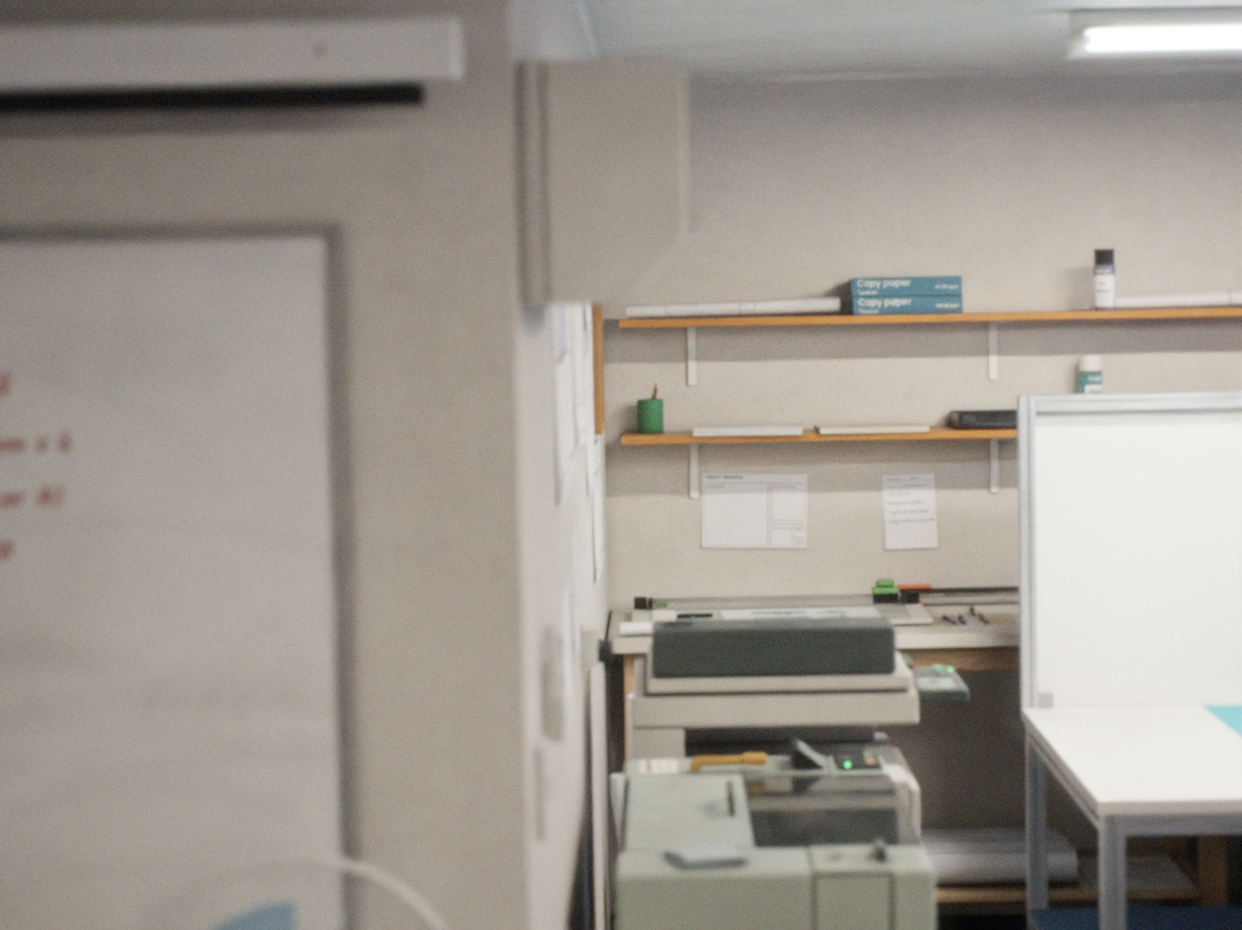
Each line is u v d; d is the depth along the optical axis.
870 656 5.588
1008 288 8.059
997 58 7.612
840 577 8.119
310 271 3.274
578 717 5.260
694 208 8.055
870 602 8.122
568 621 4.789
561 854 4.331
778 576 8.121
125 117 3.276
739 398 8.089
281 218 3.281
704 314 7.930
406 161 3.275
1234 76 8.012
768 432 7.814
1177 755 6.422
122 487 3.293
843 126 8.035
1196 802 5.893
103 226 3.284
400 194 3.278
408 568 3.306
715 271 8.066
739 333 8.077
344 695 3.300
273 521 3.293
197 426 3.287
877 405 8.085
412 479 3.299
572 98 3.367
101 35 3.121
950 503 8.101
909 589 8.023
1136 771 6.227
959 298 7.824
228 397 3.284
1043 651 7.183
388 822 3.326
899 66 7.833
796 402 8.087
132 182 3.281
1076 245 8.049
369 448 3.297
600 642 5.468
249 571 3.297
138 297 3.278
